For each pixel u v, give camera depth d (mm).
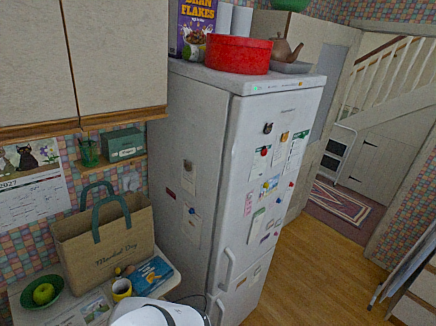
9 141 601
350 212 3064
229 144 803
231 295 1335
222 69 810
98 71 686
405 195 2043
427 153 1865
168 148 1096
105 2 628
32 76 587
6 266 1037
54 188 1035
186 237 1192
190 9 917
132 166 1280
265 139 894
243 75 791
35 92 604
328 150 3559
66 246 924
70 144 1016
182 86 906
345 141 3434
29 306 987
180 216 1180
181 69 883
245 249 1197
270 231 1339
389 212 2171
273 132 913
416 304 1676
